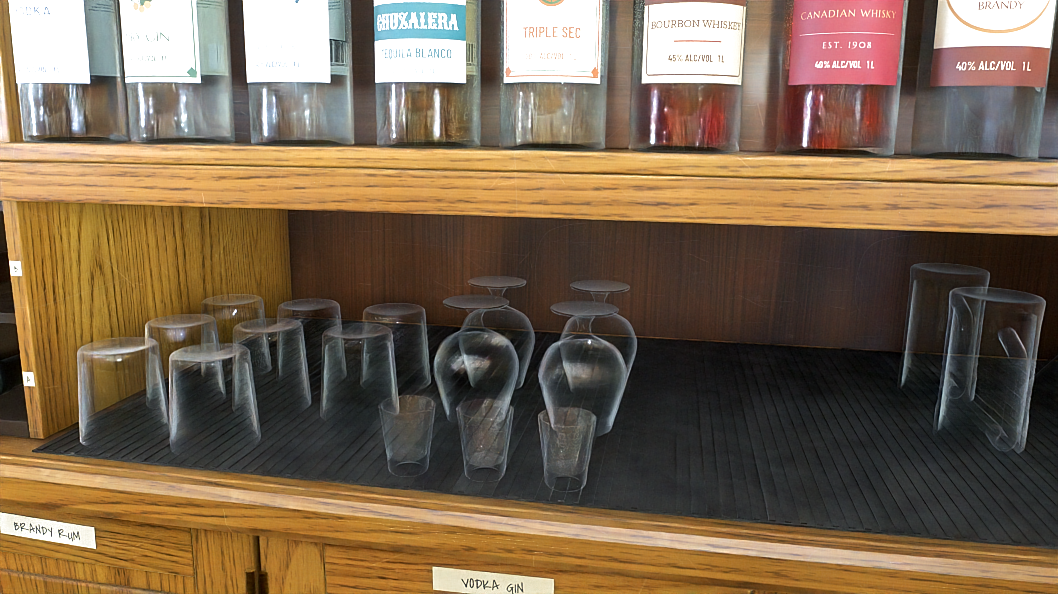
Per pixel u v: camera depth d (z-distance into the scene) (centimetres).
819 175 56.4
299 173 63.3
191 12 64.0
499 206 61.0
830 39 54.8
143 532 73.5
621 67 66.2
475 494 66.9
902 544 59.8
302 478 69.4
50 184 67.6
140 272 90.1
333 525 66.3
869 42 54.3
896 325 111.6
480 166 60.6
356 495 66.9
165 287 94.8
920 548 59.4
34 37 65.4
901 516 63.8
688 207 58.5
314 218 124.0
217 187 64.8
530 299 120.4
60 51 65.8
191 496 68.4
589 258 117.5
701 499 66.4
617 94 66.7
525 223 118.2
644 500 66.2
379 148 61.9
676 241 114.8
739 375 100.0
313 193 63.5
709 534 61.5
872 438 79.7
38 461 72.5
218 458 73.2
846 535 61.0
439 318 123.6
